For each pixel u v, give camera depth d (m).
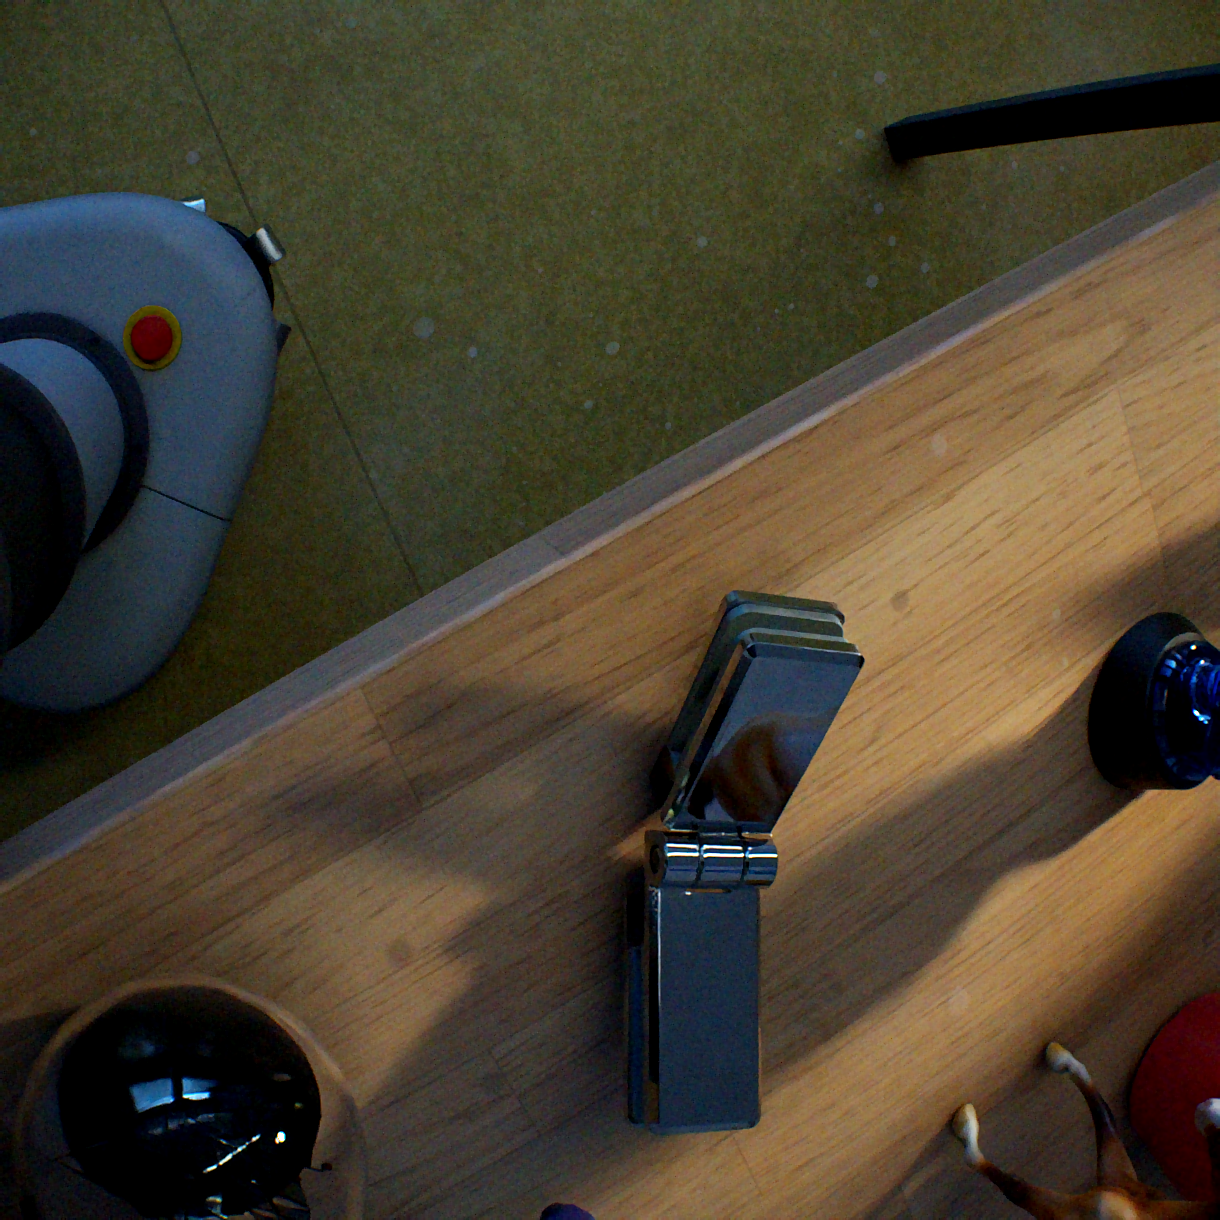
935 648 0.411
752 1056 0.367
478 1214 0.399
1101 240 0.420
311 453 1.207
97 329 0.876
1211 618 0.455
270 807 0.346
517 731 0.366
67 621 0.913
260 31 1.101
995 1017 0.460
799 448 0.378
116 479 0.863
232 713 0.367
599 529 0.369
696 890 0.399
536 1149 0.401
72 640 0.917
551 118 1.214
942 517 0.401
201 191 1.117
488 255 1.224
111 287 0.873
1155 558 0.438
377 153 1.165
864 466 0.387
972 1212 0.484
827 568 0.390
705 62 1.254
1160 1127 0.472
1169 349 0.421
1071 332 0.404
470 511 1.273
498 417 1.263
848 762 0.408
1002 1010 0.460
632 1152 0.414
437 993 0.376
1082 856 0.457
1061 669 0.432
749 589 0.382
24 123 1.043
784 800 0.369
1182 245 0.414
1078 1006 0.476
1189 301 0.420
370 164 1.165
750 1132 0.430
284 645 1.237
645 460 1.325
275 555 1.215
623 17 1.215
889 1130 0.454
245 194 1.131
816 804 0.407
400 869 0.363
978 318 0.396
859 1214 0.460
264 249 1.038
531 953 0.384
